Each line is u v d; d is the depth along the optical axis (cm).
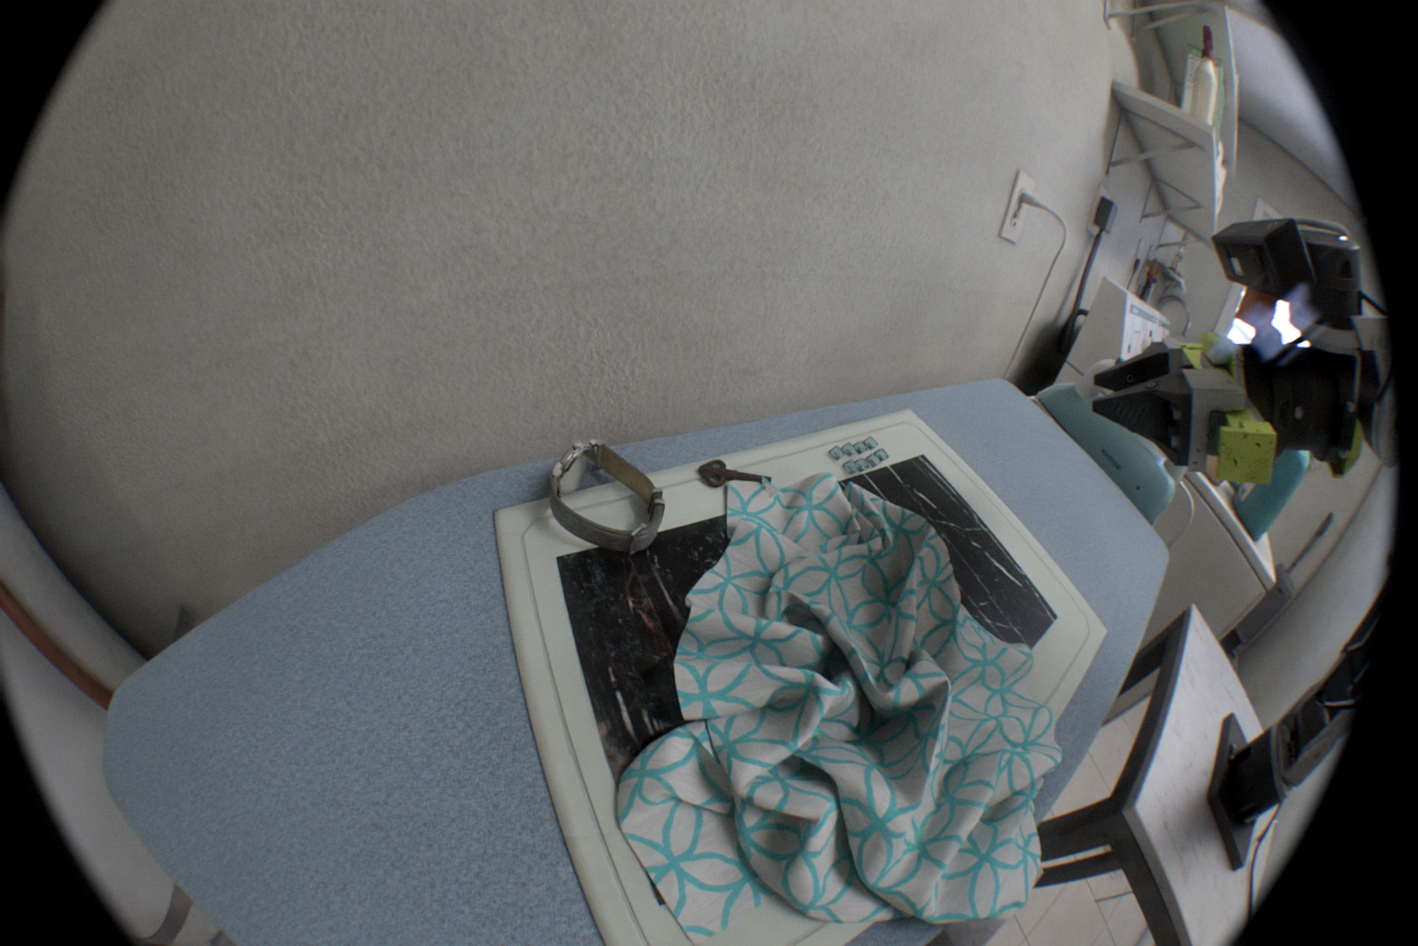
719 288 40.7
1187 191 44.5
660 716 18.6
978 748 16.5
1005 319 64.9
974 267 52.5
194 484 26.1
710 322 42.9
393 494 40.1
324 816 11.1
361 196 22.6
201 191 14.1
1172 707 17.5
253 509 32.0
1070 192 49.4
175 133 9.5
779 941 10.7
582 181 29.4
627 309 38.5
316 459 33.2
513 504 27.6
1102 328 55.9
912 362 60.9
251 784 10.2
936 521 29.8
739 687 17.2
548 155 27.1
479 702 17.9
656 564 25.2
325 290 25.2
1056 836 19.1
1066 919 37.6
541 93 23.7
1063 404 47.5
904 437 37.7
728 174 33.2
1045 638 22.0
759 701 17.4
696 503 29.3
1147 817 11.2
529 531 26.0
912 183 39.7
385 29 15.5
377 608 20.3
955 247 48.5
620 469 28.8
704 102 28.3
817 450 34.8
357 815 11.9
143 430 19.3
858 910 10.8
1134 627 21.8
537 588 23.1
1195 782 10.6
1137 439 35.9
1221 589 31.3
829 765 14.5
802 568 23.8
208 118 11.1
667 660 20.9
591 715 18.3
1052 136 39.9
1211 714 14.7
